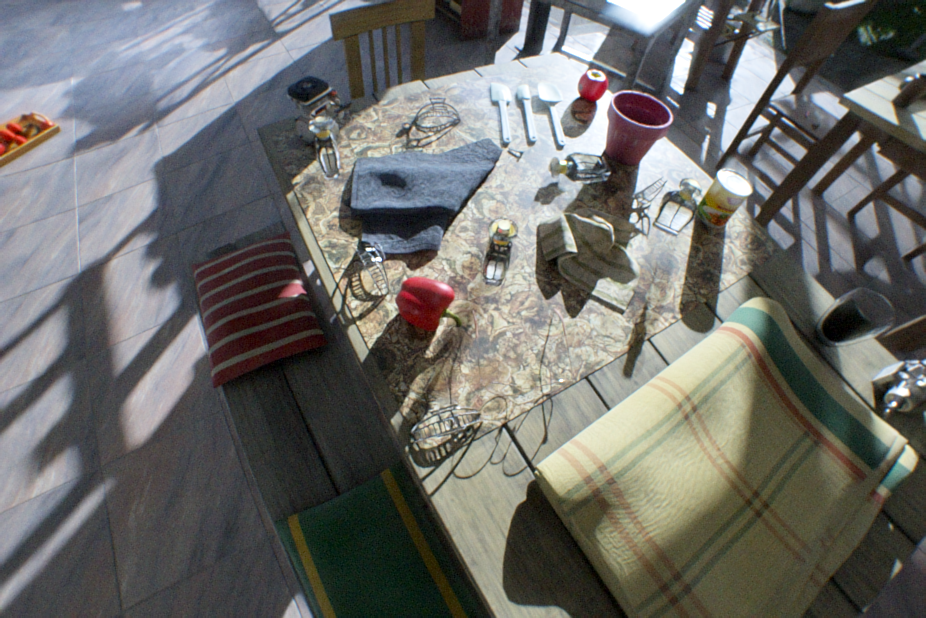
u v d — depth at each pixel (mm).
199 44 2609
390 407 609
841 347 707
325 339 969
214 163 1954
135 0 2982
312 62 2486
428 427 583
